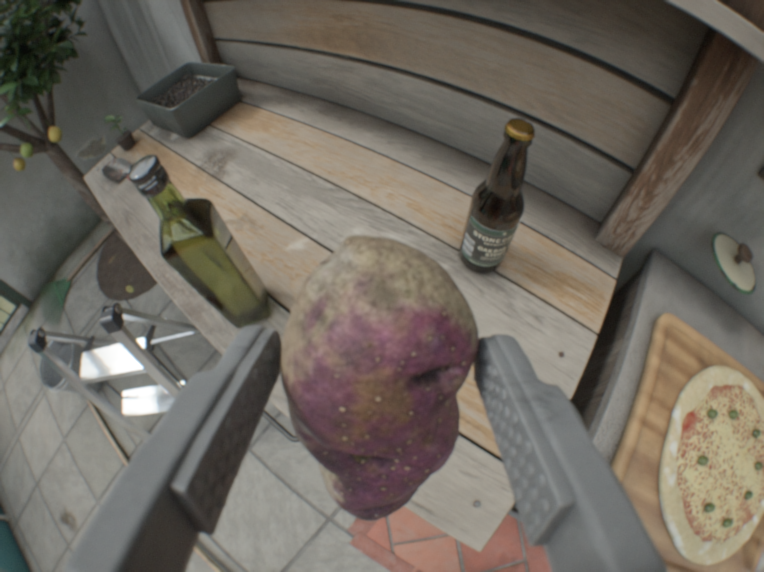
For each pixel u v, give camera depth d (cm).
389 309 7.0
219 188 58.2
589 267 47.2
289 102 72.1
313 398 7.2
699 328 39.9
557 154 47.1
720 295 42.9
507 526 94.9
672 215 41.9
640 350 39.2
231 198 56.6
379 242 8.2
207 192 57.9
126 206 58.3
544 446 5.3
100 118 139.9
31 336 63.3
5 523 71.0
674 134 28.7
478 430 36.9
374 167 58.6
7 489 84.3
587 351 40.8
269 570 88.1
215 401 6.1
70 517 86.7
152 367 80.2
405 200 54.4
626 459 30.5
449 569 88.4
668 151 30.8
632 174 40.7
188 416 5.5
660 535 24.7
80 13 89.5
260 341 8.4
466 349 8.1
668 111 29.8
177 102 68.5
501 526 95.2
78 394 118.3
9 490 84.4
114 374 80.3
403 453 7.9
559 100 39.9
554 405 6.2
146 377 124.4
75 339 82.0
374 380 6.8
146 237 53.4
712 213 35.9
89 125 135.8
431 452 8.3
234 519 97.4
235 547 91.8
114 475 101.1
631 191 38.8
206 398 6.0
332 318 7.1
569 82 36.8
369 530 96.9
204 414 5.6
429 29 43.0
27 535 74.1
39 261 141.8
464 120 53.7
